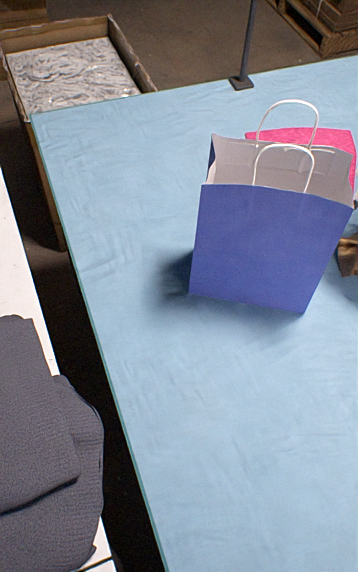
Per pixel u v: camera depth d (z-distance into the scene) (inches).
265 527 31.48
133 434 34.52
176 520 31.51
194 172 49.80
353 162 51.37
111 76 76.11
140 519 63.57
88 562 30.15
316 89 58.73
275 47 128.55
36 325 39.33
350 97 58.09
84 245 43.91
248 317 40.33
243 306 40.92
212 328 39.61
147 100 56.22
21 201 94.20
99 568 29.99
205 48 126.96
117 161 50.27
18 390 32.23
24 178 97.73
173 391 36.45
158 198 47.55
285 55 126.58
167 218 46.13
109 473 66.64
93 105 55.31
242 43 129.01
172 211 46.66
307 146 33.42
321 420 35.64
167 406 35.78
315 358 38.45
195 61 123.41
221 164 35.54
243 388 36.80
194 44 127.83
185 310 40.48
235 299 40.88
